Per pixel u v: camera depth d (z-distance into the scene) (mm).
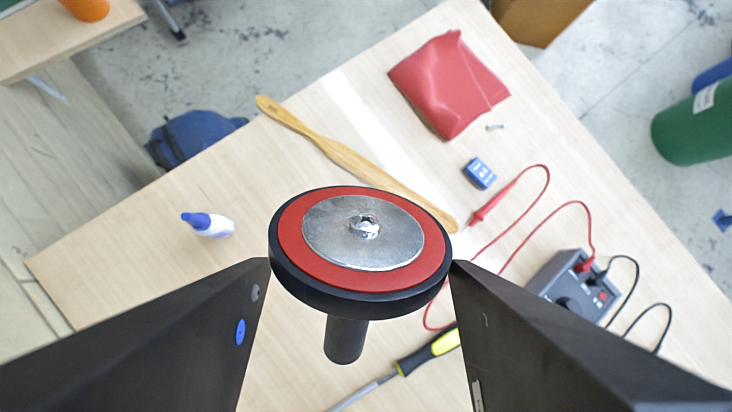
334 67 1433
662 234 547
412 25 535
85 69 1247
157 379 64
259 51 1385
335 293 108
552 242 508
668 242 546
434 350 426
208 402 85
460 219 487
